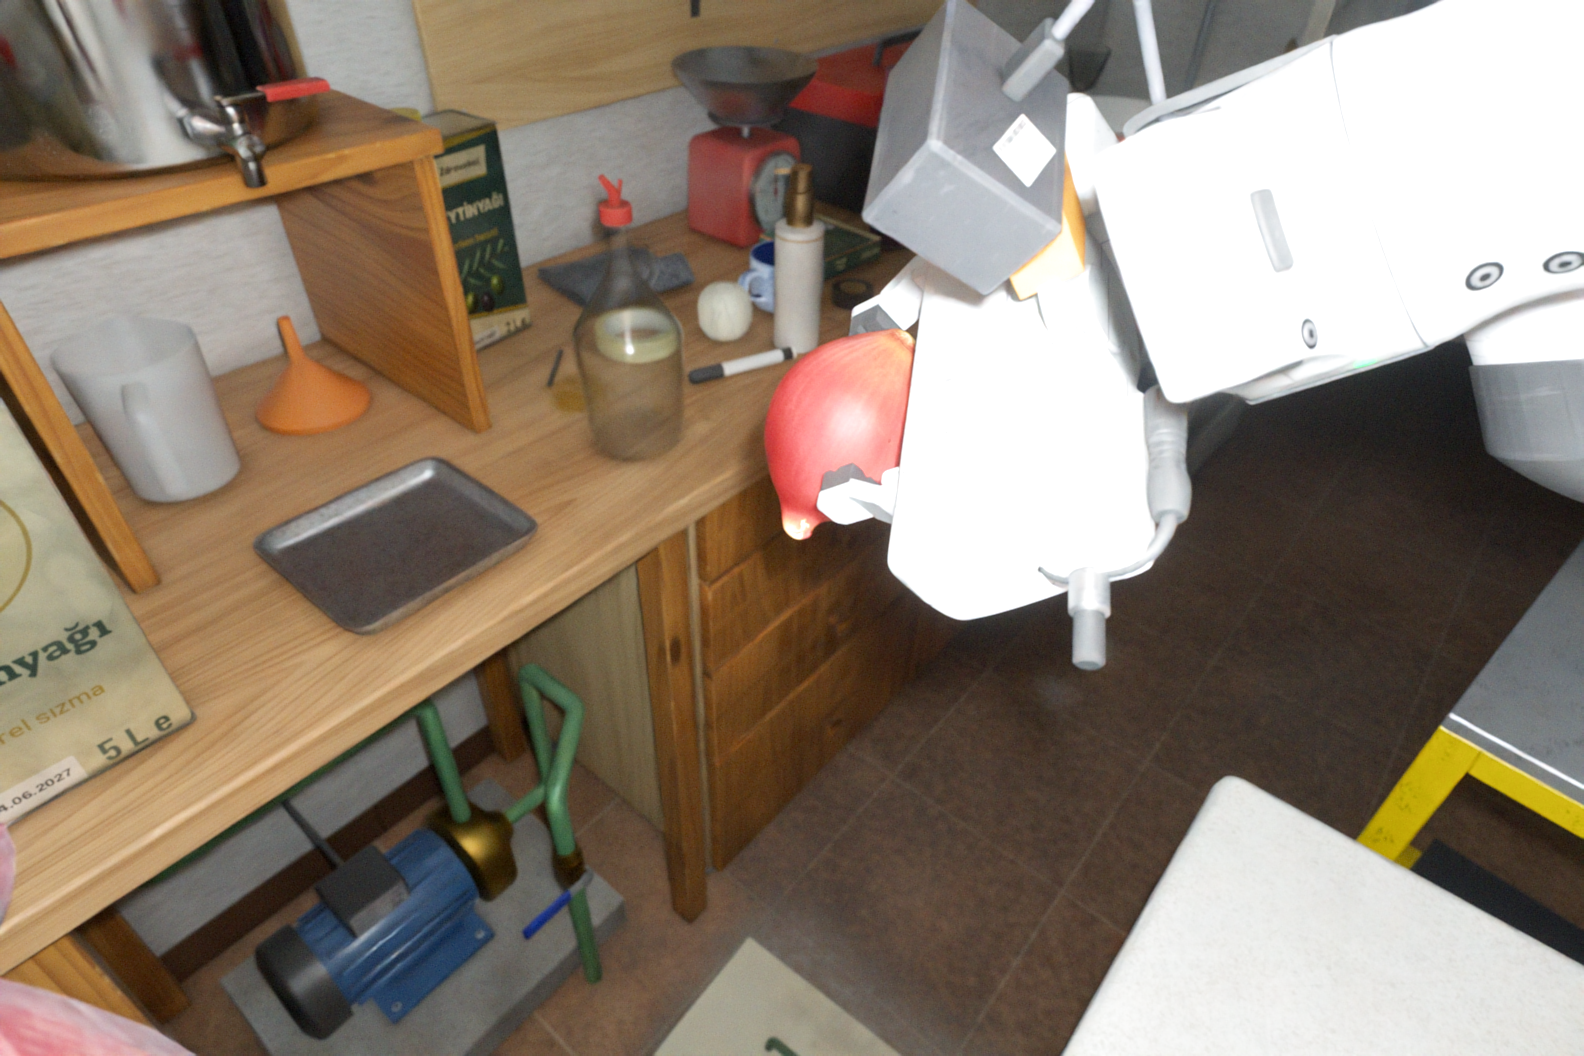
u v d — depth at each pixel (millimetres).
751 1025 1197
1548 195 213
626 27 1227
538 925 1112
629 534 830
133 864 587
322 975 1134
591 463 913
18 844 582
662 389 1028
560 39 1160
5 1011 183
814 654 1309
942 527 287
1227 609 2010
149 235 927
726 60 1333
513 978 1302
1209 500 2318
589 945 1291
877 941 1415
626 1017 1322
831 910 1452
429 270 845
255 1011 1265
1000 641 1917
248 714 662
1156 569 2108
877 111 1366
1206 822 613
